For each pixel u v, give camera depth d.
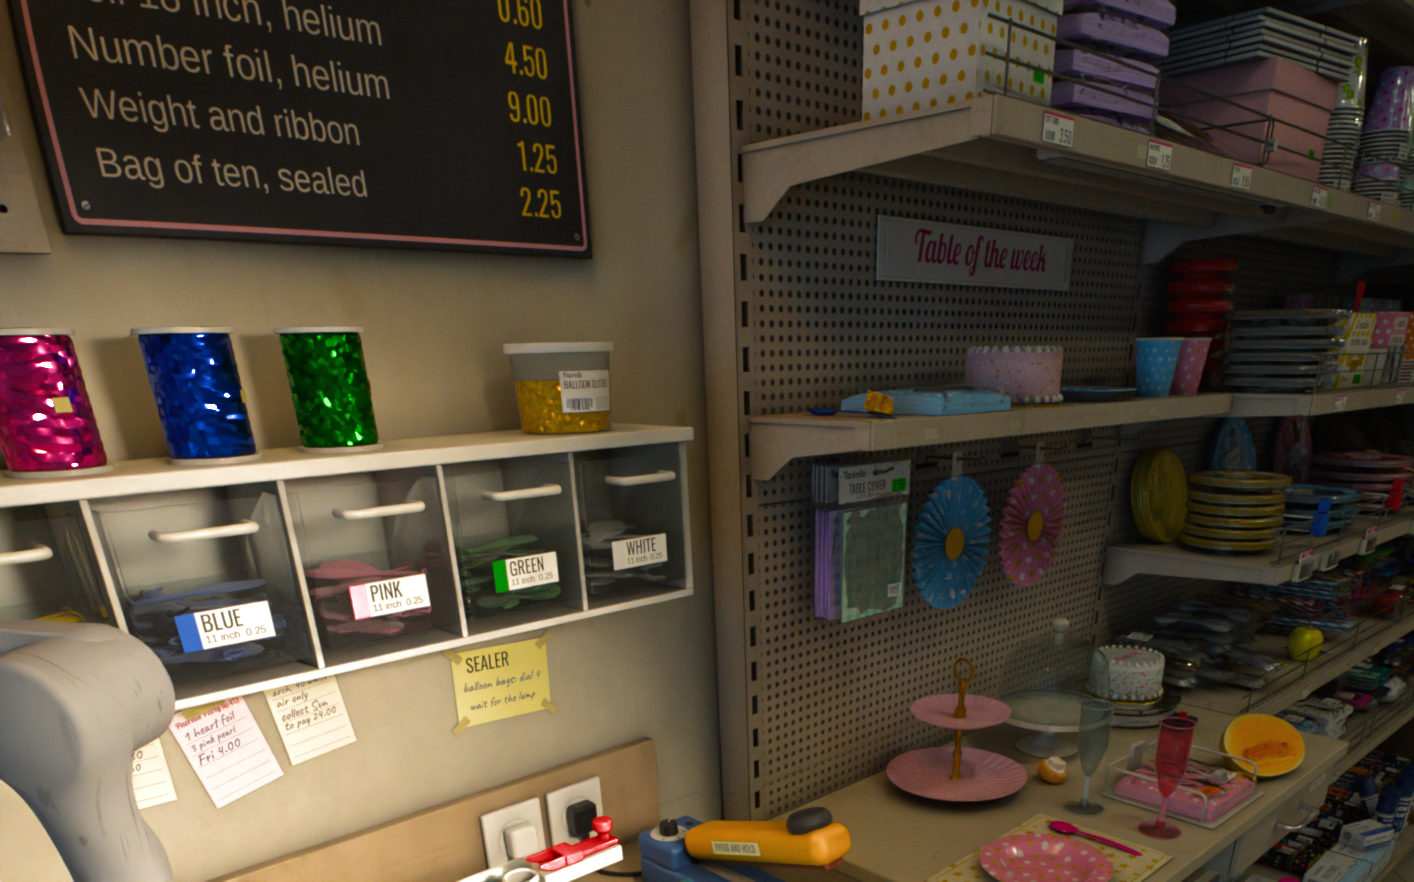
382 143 0.920
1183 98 1.424
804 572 1.427
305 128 0.873
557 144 1.035
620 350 1.181
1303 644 2.246
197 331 0.773
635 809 1.407
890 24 0.989
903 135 0.991
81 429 0.752
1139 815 1.541
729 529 1.334
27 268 0.781
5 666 0.443
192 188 0.829
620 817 1.392
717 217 1.168
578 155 1.054
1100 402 1.502
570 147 1.045
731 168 1.131
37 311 0.794
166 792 0.980
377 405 1.006
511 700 1.229
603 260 1.128
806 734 1.545
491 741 1.230
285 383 0.940
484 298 1.047
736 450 1.275
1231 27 1.339
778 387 1.283
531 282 1.077
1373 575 2.806
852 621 1.537
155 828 0.985
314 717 1.061
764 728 1.473
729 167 1.131
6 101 0.726
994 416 1.286
